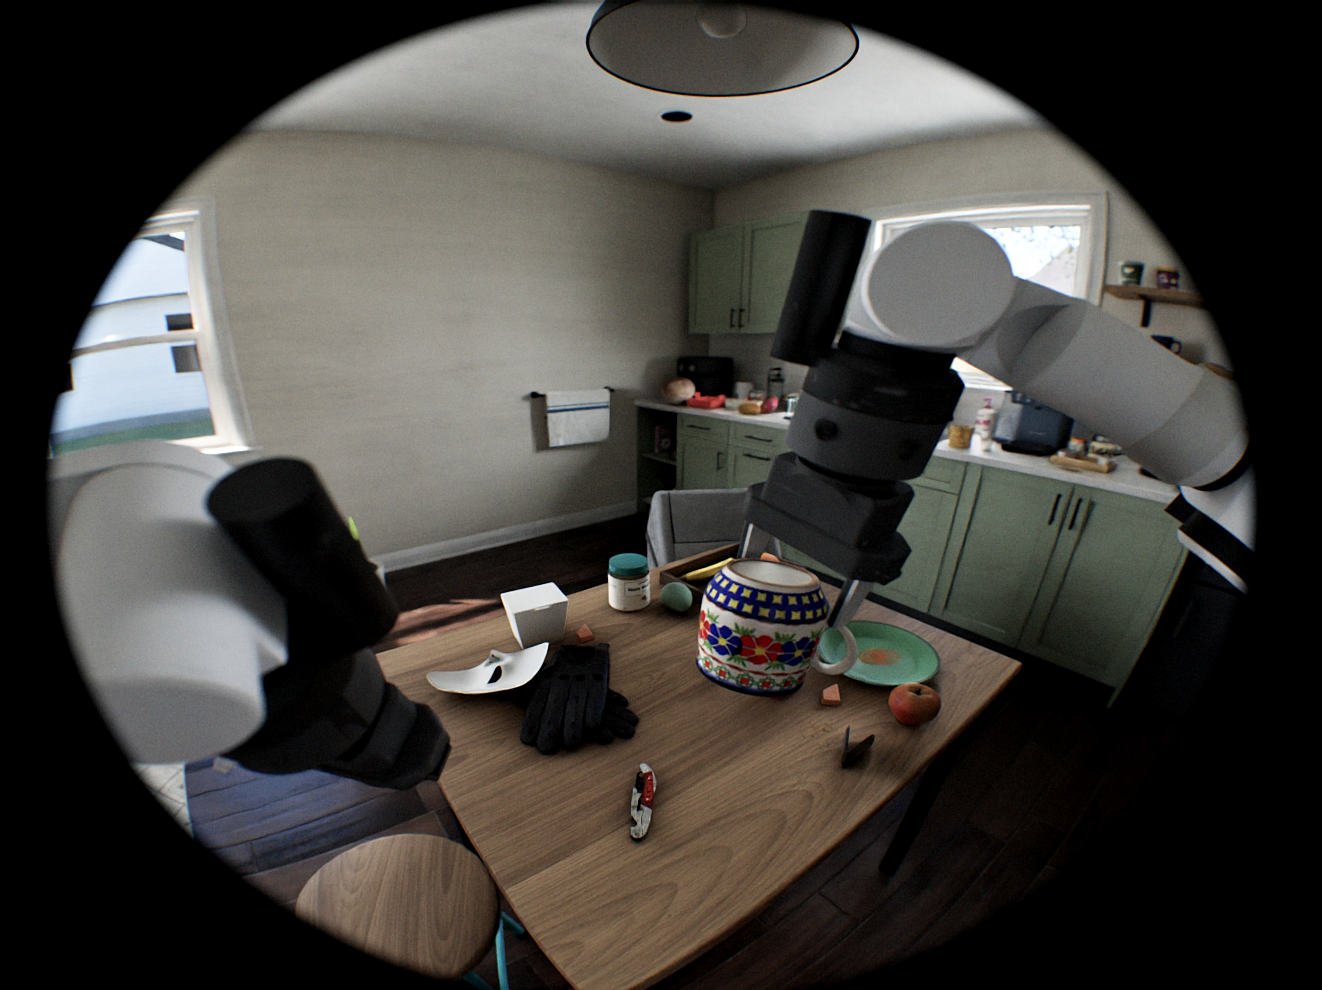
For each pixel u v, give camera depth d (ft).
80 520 0.430
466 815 1.814
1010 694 5.599
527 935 3.126
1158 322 5.365
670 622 3.180
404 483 8.597
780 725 2.309
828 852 1.672
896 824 4.024
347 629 0.632
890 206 7.578
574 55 4.701
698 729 2.292
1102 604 5.127
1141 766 4.237
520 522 10.185
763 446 8.452
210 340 6.441
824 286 0.888
